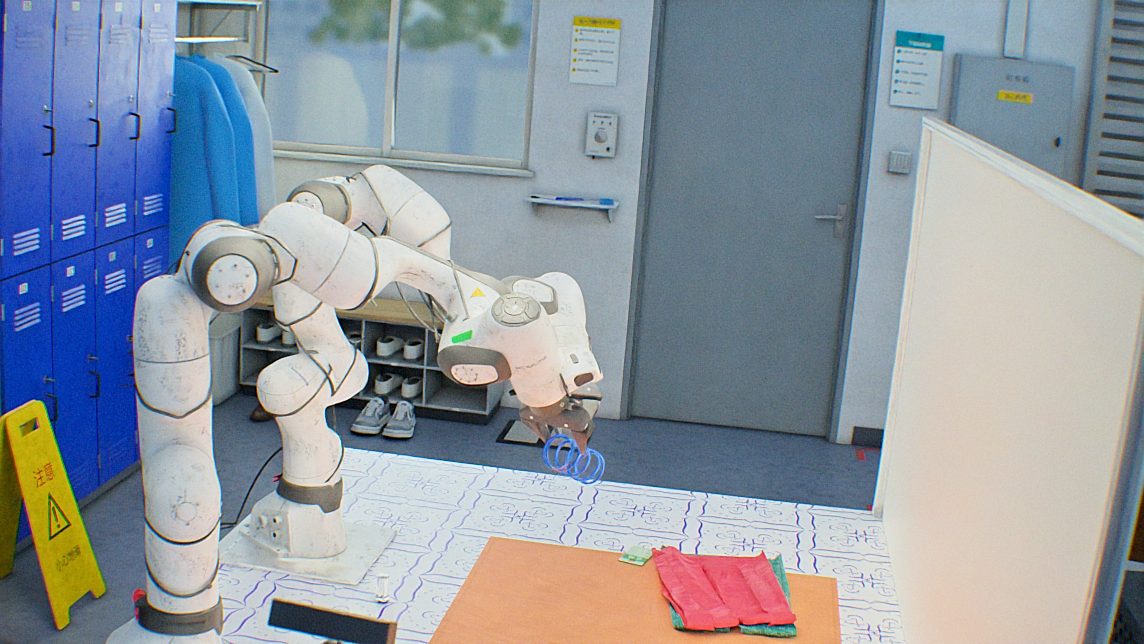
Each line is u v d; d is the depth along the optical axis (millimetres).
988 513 1661
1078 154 5407
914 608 2197
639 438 5726
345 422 5637
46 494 3567
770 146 5683
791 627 2248
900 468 2648
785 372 5879
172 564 1820
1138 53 5244
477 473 2989
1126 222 1089
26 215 3797
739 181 5737
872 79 5490
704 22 5618
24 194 3771
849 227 5700
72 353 4183
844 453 5700
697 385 5956
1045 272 1480
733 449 5660
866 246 5642
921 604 2125
